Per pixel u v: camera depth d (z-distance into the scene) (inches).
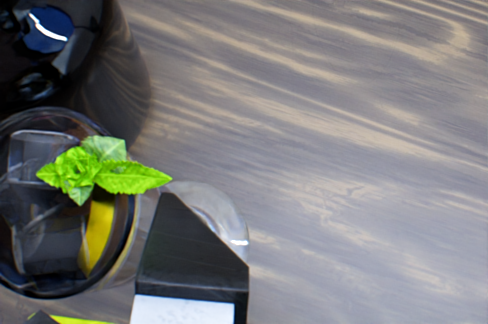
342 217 21.33
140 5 22.71
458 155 22.21
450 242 21.40
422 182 21.86
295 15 23.08
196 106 21.91
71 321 6.52
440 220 21.57
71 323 6.50
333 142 21.98
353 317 20.50
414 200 21.68
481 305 20.92
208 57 22.41
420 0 23.62
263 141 21.79
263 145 21.75
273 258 20.79
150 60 22.20
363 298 20.69
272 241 20.93
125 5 22.66
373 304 20.66
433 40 23.25
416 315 20.67
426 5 23.58
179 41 22.47
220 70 22.32
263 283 20.55
